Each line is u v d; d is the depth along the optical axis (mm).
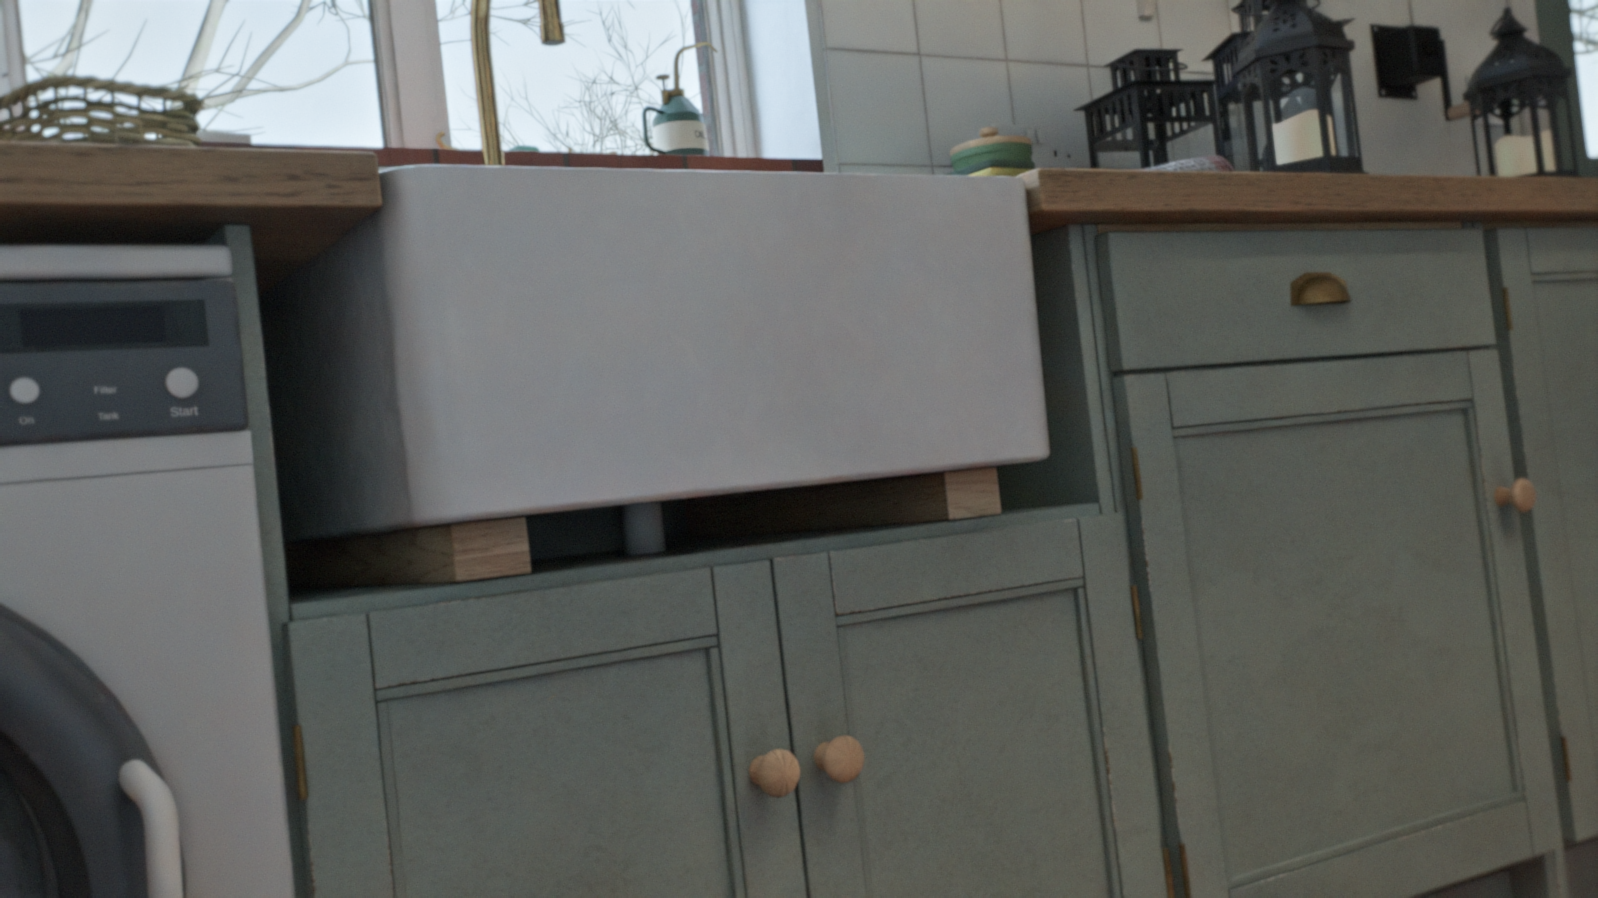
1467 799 1735
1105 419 1526
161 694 1037
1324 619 1642
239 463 1075
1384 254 1730
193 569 1054
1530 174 1983
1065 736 1449
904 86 2124
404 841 1125
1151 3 2354
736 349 1248
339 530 1296
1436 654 1729
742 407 1247
